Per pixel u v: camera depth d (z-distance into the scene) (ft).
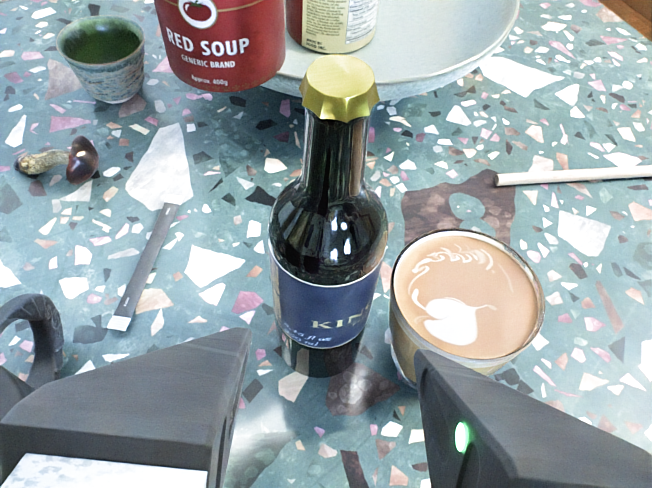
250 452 0.979
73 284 1.161
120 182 1.335
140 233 1.249
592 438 0.283
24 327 1.097
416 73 1.448
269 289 1.180
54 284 1.159
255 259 1.224
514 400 0.330
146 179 1.345
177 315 1.132
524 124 1.542
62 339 1.044
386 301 1.178
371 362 1.094
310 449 0.988
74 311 1.124
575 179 1.403
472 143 1.485
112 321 1.099
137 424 0.229
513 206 1.359
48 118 1.452
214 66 1.114
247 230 1.270
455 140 1.488
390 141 1.472
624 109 1.605
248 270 1.206
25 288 1.149
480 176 1.413
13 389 0.689
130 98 1.516
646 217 1.361
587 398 1.074
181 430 0.229
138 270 1.164
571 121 1.561
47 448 0.222
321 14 1.450
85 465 0.221
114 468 0.221
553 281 1.233
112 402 0.245
